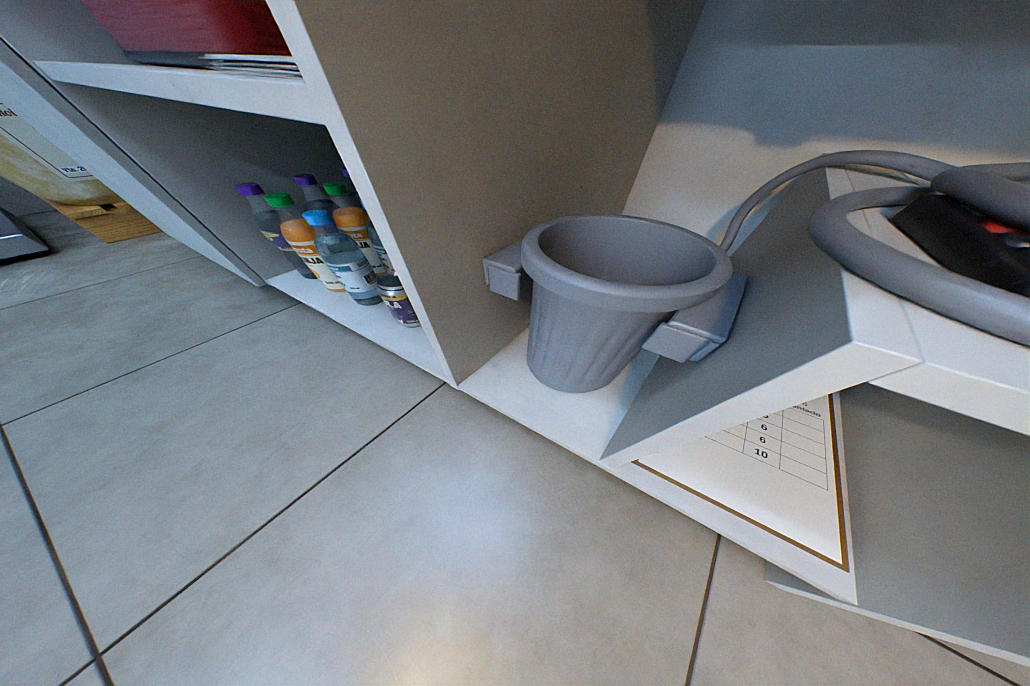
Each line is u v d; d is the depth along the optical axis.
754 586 0.340
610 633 0.307
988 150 0.305
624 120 0.340
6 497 0.380
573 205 0.367
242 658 0.284
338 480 0.411
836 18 0.293
